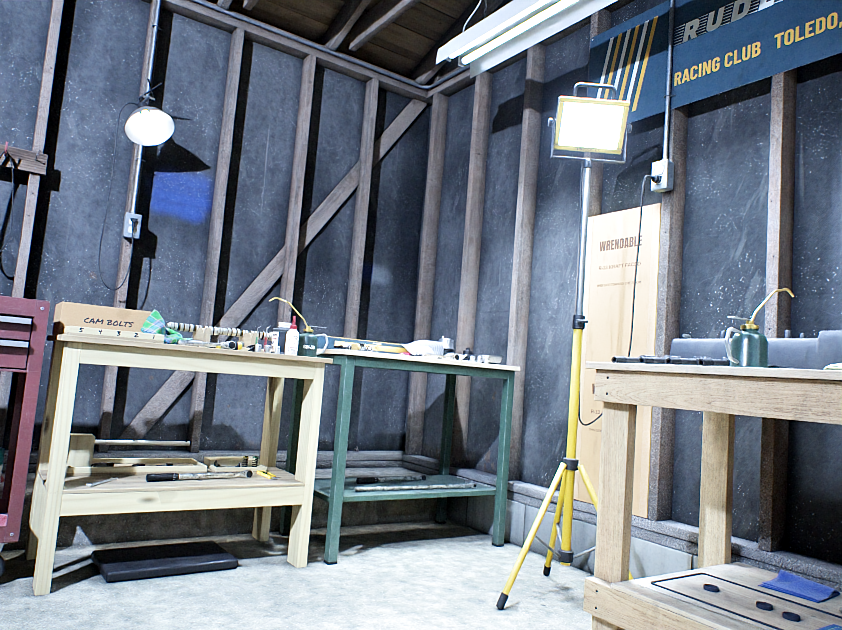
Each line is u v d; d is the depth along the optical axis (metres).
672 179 2.440
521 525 2.887
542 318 3.053
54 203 2.900
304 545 2.347
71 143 2.944
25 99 2.849
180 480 2.220
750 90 2.329
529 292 3.141
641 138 2.702
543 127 3.206
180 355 2.126
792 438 2.071
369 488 2.618
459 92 3.843
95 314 2.210
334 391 3.648
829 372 1.311
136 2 3.122
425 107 4.068
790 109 2.162
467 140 3.724
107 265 3.013
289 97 3.554
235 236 3.359
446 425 3.255
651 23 2.617
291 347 2.349
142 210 3.106
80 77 2.976
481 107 3.542
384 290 3.855
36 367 1.962
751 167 2.289
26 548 2.230
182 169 3.219
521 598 2.192
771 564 2.003
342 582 2.209
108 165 3.028
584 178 2.336
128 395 3.044
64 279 2.910
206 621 1.789
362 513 3.068
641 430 2.434
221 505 2.185
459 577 2.370
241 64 3.408
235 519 2.728
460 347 3.405
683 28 2.487
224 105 3.335
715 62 2.356
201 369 2.163
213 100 3.318
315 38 3.685
